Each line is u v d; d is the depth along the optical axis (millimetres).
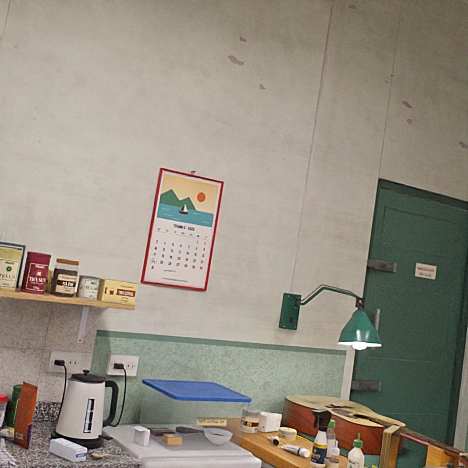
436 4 3906
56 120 2728
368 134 3613
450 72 3960
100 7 2833
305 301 3206
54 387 2704
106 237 2832
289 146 3337
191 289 3039
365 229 3592
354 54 3570
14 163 2638
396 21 3735
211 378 3085
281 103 3316
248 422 2910
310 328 3389
